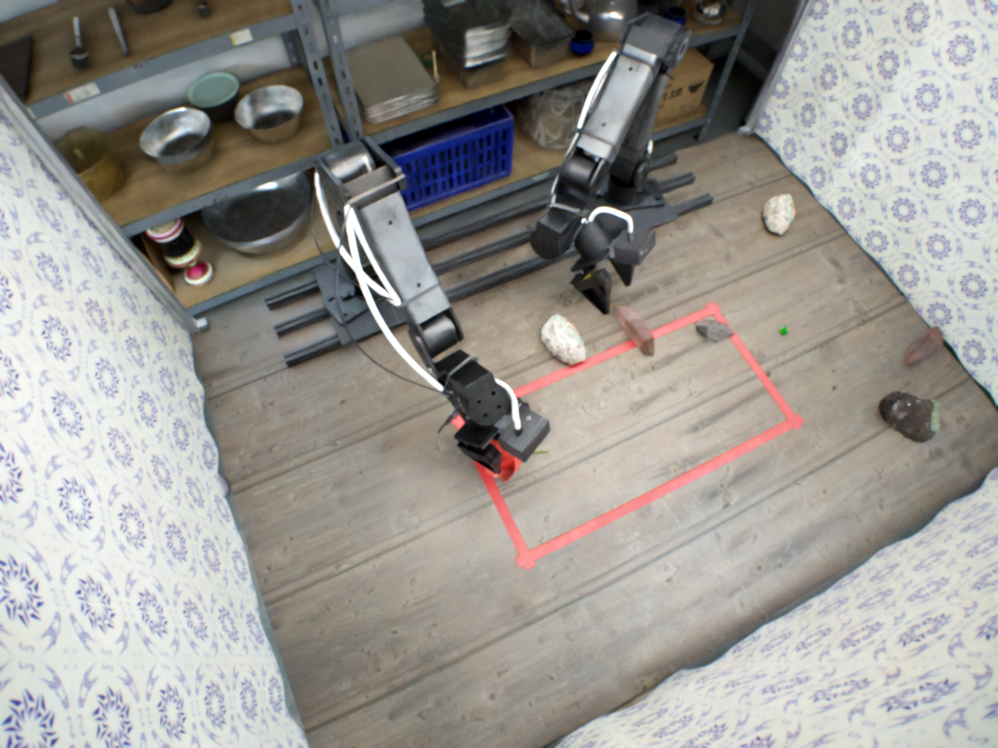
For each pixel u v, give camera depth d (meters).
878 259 1.195
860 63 1.037
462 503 0.962
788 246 1.213
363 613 0.882
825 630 0.650
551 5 1.895
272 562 0.915
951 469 0.986
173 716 0.523
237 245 1.837
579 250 1.006
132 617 0.522
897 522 0.944
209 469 0.949
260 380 1.062
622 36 0.836
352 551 0.925
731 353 1.092
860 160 1.131
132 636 0.505
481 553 0.925
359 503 0.960
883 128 1.052
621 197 1.186
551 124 2.116
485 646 0.862
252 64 1.757
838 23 1.046
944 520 0.893
